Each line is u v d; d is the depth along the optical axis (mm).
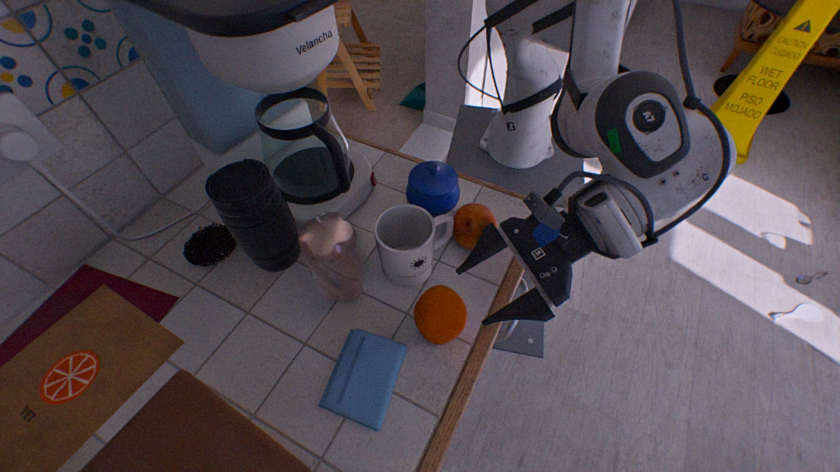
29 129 475
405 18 3029
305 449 441
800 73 2537
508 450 1232
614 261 1661
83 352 506
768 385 1349
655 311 1519
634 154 401
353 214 649
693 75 2527
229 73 419
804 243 1714
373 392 462
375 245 612
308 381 485
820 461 1210
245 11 360
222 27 359
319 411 464
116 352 506
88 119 534
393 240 583
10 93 449
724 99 1942
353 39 2831
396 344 497
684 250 1694
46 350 508
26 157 458
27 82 464
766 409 1302
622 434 1258
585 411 1300
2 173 468
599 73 497
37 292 556
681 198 422
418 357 503
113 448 303
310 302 551
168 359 503
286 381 485
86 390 477
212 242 598
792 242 1717
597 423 1278
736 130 1963
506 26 740
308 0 388
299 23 398
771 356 1410
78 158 540
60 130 510
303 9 378
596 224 413
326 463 432
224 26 358
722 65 2542
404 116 2277
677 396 1328
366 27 2942
